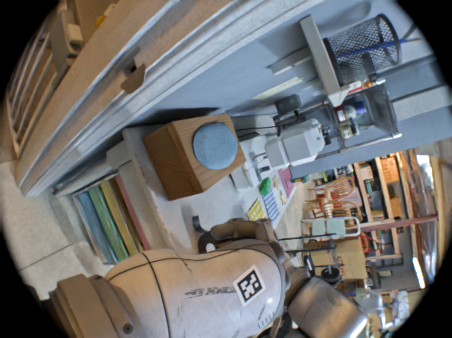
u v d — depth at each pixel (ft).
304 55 1.190
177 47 0.727
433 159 7.918
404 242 18.636
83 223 3.066
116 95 0.927
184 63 0.810
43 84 2.478
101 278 0.295
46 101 1.503
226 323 0.351
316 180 20.402
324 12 0.813
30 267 2.267
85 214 2.953
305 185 15.899
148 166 1.507
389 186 16.960
